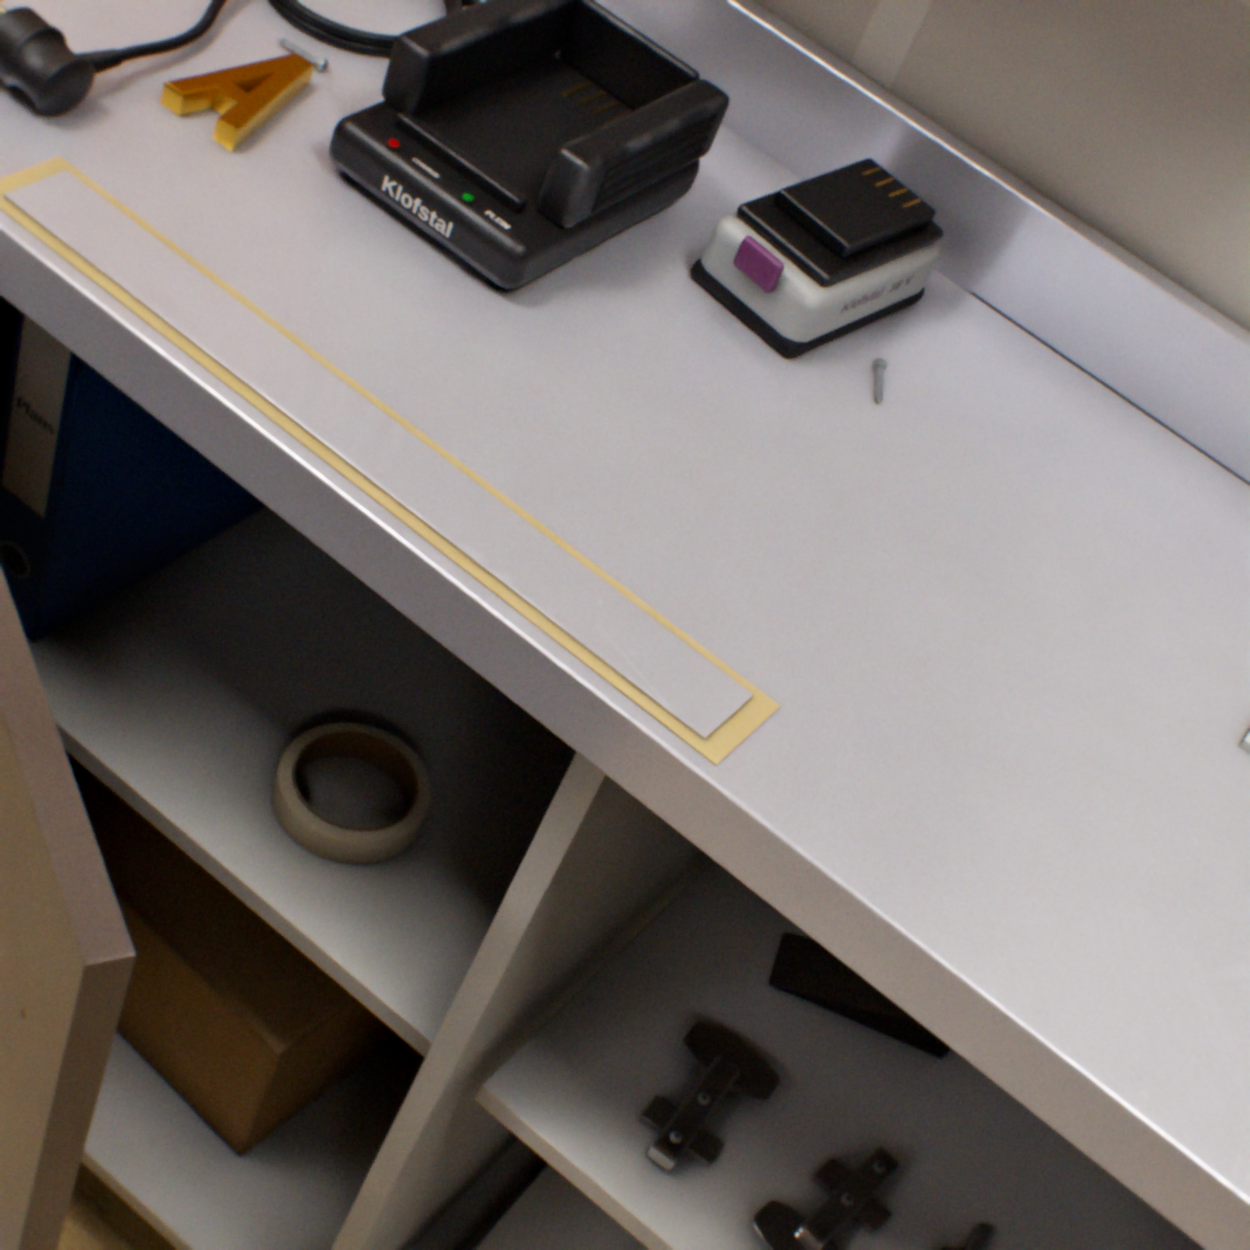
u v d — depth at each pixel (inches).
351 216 40.76
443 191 40.04
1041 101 43.52
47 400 45.11
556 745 53.68
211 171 40.33
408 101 41.04
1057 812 35.61
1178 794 36.90
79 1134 33.86
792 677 35.81
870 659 36.76
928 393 42.87
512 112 42.60
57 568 48.97
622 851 43.22
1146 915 34.61
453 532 35.42
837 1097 48.94
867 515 39.50
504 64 42.97
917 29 44.35
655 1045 48.31
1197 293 43.60
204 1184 57.91
